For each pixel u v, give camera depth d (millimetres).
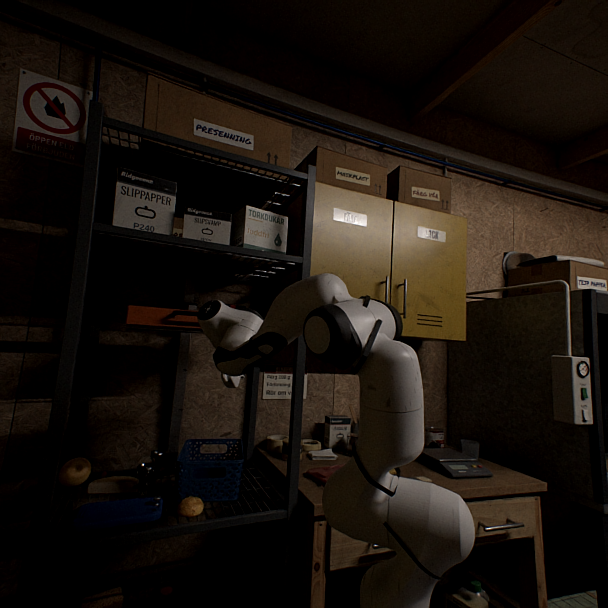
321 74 1891
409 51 1819
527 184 2444
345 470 684
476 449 1855
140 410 1440
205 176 1284
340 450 1617
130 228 1000
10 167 1349
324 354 641
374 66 1915
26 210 1355
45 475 889
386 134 1977
